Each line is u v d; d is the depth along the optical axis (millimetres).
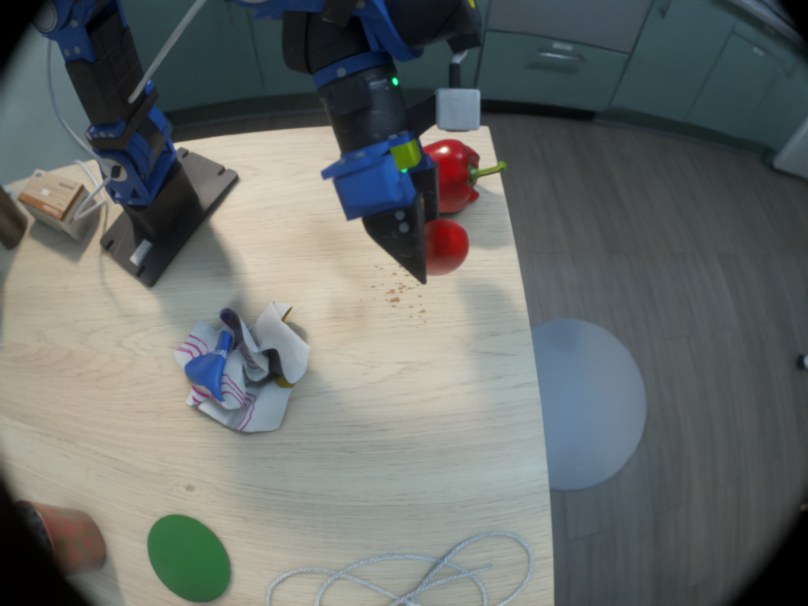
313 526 316
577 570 870
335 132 269
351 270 437
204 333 382
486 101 1615
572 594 833
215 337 379
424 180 328
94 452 318
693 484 972
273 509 320
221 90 1371
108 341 379
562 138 1611
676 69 1297
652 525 920
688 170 1609
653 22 1119
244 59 1265
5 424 303
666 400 1110
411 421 368
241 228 455
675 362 1171
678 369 1160
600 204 1455
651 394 1120
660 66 1299
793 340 1216
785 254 1436
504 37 1260
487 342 407
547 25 1200
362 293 425
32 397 330
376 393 379
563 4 1114
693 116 1516
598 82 1415
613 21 1146
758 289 1326
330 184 489
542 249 1344
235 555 293
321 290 424
